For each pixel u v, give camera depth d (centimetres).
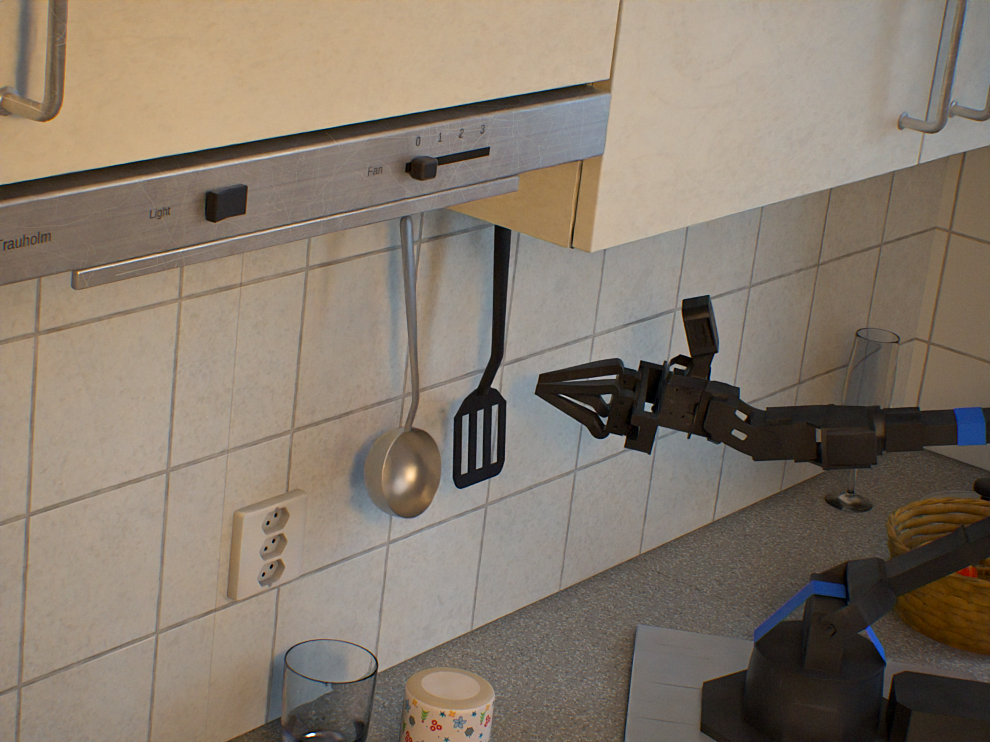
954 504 258.8
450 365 217.2
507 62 152.5
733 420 207.7
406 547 220.4
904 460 293.9
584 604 242.7
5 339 171.4
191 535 194.8
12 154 120.8
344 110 140.9
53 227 124.1
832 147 191.4
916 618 245.1
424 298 210.9
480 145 152.2
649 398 217.2
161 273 182.5
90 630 188.3
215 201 132.4
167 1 126.4
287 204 138.7
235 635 203.6
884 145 198.7
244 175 134.9
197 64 129.7
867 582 212.0
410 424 203.3
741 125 178.7
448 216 210.1
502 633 234.1
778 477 277.6
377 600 219.2
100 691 191.6
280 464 201.5
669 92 169.2
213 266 187.1
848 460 205.9
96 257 127.4
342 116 140.9
